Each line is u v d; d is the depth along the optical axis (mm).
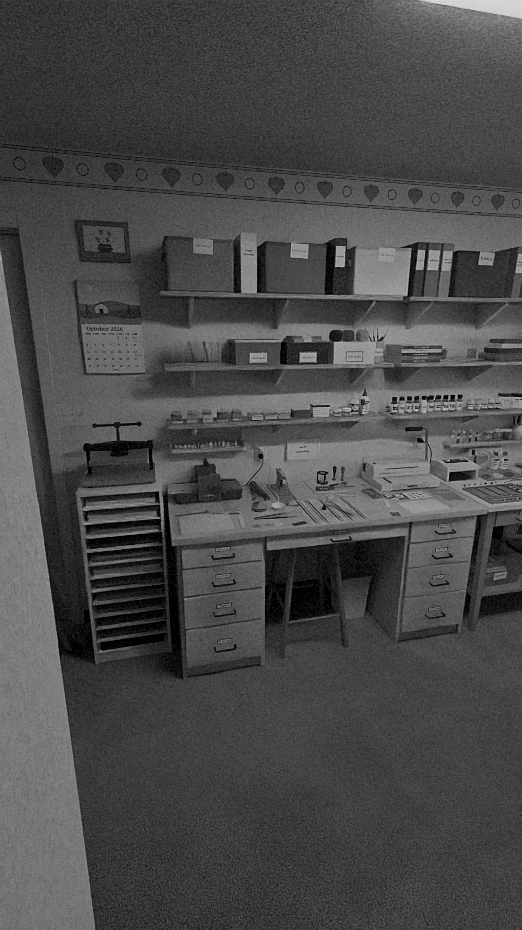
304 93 1503
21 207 2010
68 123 1746
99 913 1343
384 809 1626
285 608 2306
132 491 2093
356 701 2083
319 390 2572
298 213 2288
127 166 2060
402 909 1356
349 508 2288
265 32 1197
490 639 2503
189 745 1862
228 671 2255
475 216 2510
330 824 1576
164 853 1489
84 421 2311
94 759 1803
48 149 1976
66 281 2127
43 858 290
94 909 1352
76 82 1452
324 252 2135
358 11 1118
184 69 1370
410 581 2340
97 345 2213
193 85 1459
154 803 1640
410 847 1512
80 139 1894
